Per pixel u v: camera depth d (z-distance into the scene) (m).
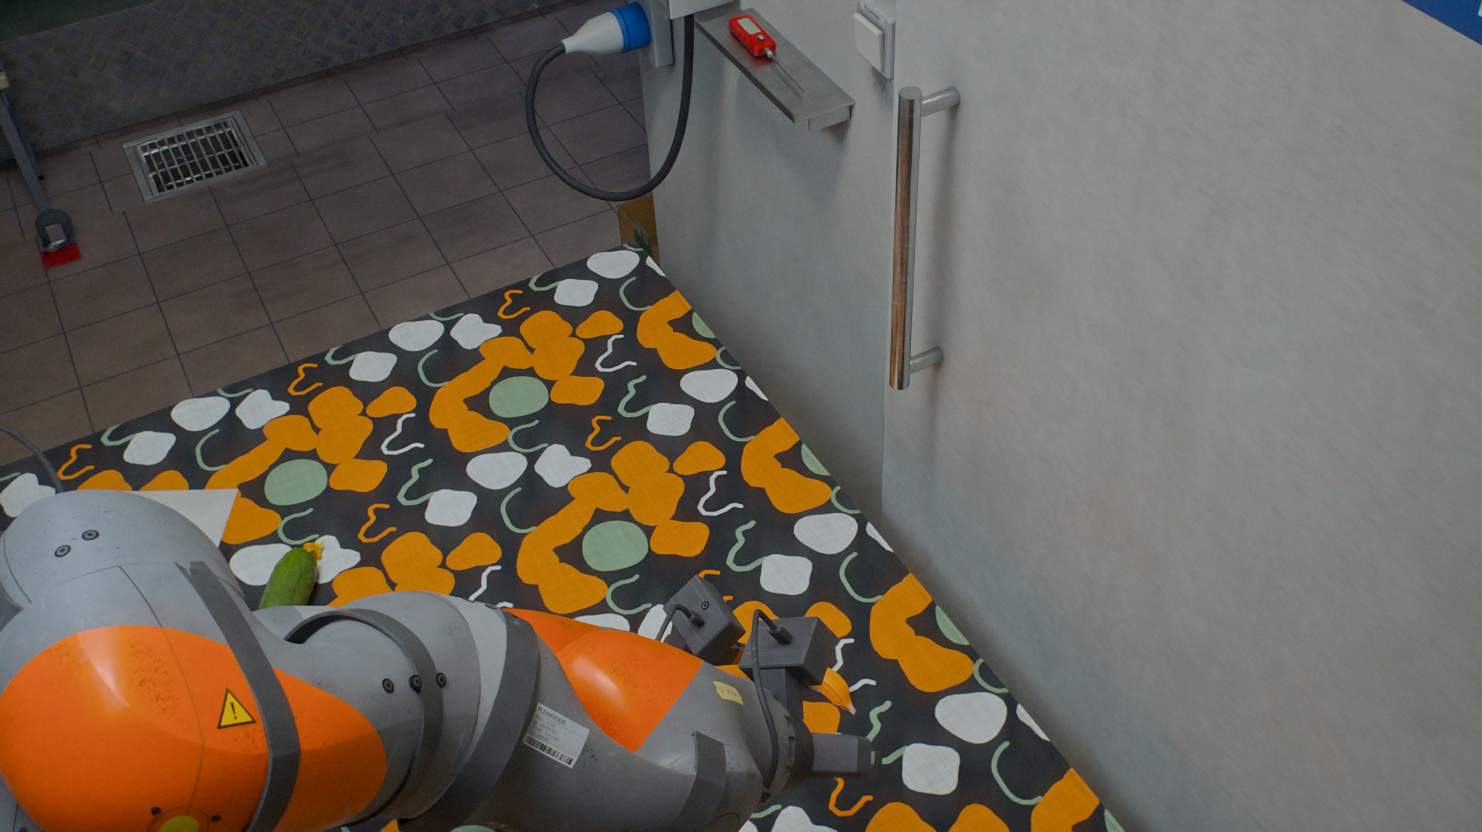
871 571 1.665
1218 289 1.152
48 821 0.710
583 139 3.684
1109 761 1.600
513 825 0.942
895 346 1.573
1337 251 1.022
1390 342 1.007
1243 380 1.164
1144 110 1.157
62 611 0.726
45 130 3.715
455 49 4.022
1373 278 1.000
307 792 0.763
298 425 1.873
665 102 2.438
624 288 2.044
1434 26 0.884
